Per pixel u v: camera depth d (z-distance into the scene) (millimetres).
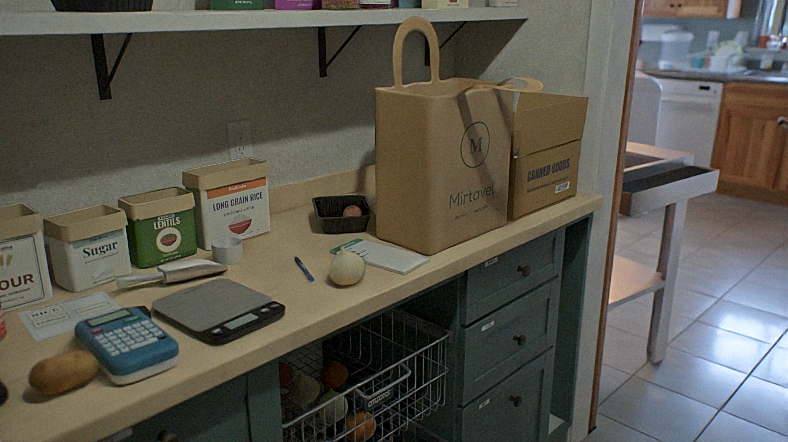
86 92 1363
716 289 3476
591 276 2056
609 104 1888
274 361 1164
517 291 1739
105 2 1138
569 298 2071
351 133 1930
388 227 1540
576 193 1949
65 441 883
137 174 1480
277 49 1679
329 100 1841
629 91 1959
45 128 1321
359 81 1908
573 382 2136
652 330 2811
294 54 1720
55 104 1325
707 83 4960
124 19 1111
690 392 2570
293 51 1716
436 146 1396
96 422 909
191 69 1519
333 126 1873
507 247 1599
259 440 1176
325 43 1779
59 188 1365
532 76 2006
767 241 4162
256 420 1161
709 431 2341
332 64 1821
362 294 1282
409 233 1496
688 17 5241
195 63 1523
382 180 1515
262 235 1603
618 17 1811
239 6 1457
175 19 1175
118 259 1340
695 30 5512
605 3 1785
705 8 5123
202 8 1507
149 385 982
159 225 1401
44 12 1104
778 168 4767
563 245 1877
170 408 1025
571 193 1897
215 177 1463
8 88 1260
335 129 1881
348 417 1517
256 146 1696
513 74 2051
